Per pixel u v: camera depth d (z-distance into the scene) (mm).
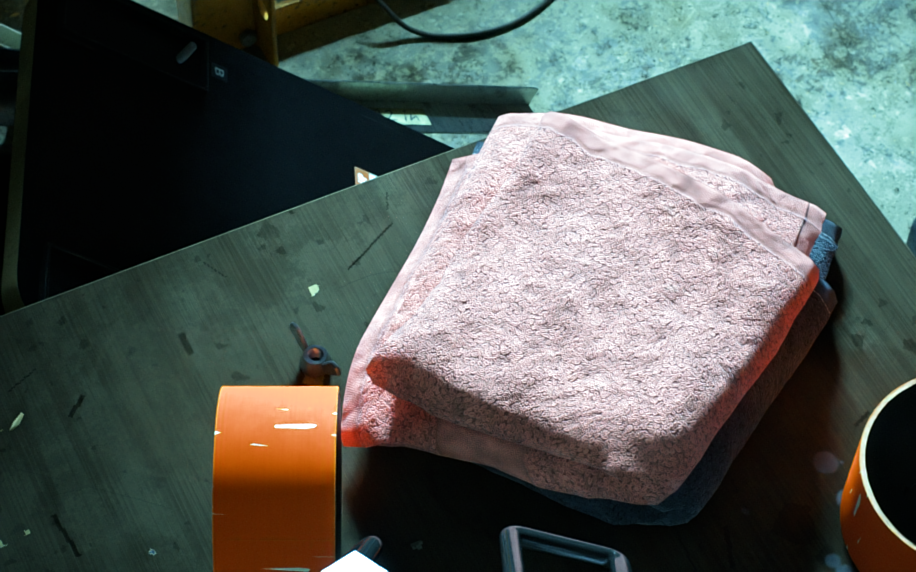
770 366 953
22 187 1564
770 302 937
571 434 887
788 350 963
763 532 934
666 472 879
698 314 922
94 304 1001
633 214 955
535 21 2196
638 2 2215
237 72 1785
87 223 1586
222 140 1730
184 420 964
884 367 986
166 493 941
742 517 938
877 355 990
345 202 1039
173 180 1669
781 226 971
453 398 905
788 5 2216
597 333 916
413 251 1011
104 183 1618
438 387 907
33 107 1610
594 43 2180
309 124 1811
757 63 1096
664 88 1085
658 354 906
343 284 1010
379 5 2165
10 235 1551
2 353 984
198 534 929
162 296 1004
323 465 834
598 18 2200
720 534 933
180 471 948
